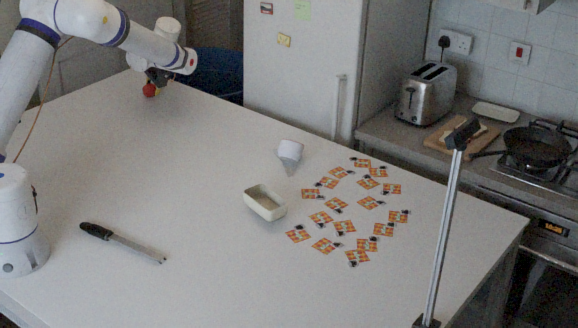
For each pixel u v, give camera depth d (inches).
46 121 109.36
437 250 68.14
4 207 73.90
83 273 79.00
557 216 94.11
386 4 104.96
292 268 81.12
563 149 100.77
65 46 137.89
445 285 79.39
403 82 109.06
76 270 79.39
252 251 83.54
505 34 113.36
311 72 109.10
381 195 94.72
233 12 188.39
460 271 81.58
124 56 151.85
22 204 75.27
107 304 74.86
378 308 75.83
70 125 108.50
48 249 80.85
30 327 72.58
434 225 89.25
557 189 95.99
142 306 74.82
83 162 99.33
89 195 92.34
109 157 100.74
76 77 143.38
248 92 119.02
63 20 82.05
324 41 105.17
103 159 100.21
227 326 72.75
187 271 80.00
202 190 94.30
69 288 76.77
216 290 77.44
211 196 93.16
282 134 108.28
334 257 83.09
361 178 98.23
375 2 101.88
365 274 80.62
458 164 62.71
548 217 94.99
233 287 77.96
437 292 71.17
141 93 118.90
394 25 109.61
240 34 194.18
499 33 113.91
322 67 107.41
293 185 96.12
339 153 103.93
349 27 101.47
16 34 82.27
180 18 163.23
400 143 105.98
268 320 73.72
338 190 95.44
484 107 117.02
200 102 116.70
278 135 107.96
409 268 81.78
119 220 87.86
